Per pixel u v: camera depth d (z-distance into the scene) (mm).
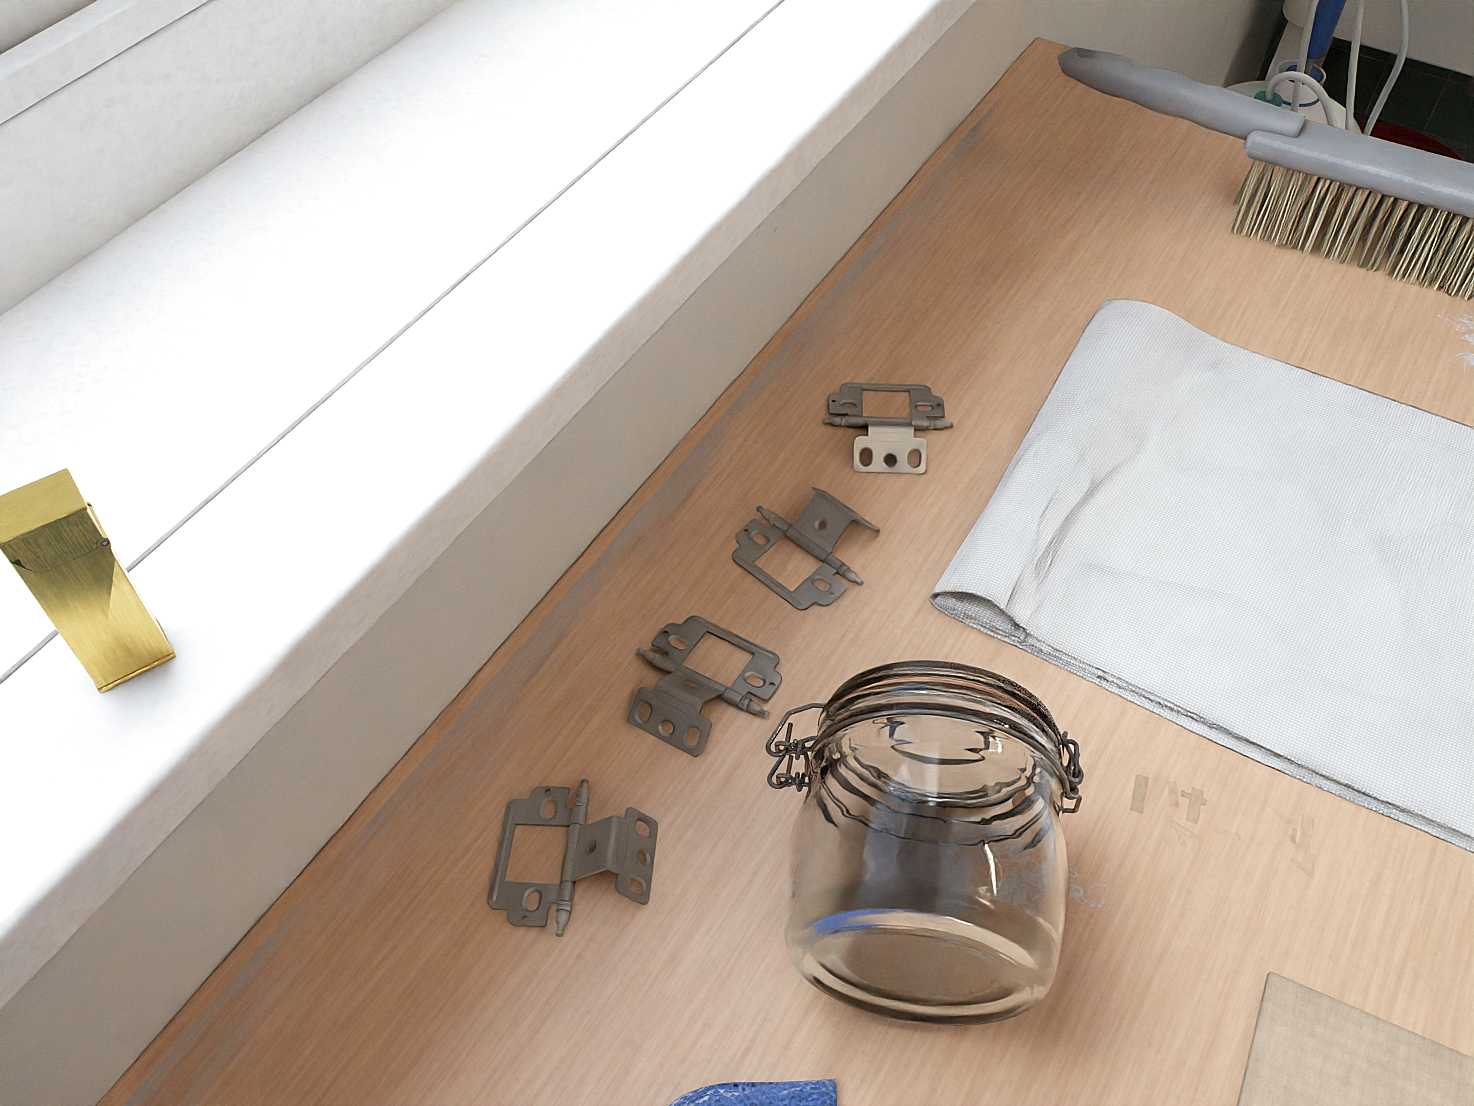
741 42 555
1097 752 566
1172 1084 480
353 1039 488
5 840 323
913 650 599
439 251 466
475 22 563
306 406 417
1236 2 1602
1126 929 517
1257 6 1760
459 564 539
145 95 456
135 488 395
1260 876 531
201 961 495
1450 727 568
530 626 606
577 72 539
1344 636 599
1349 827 545
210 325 441
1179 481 658
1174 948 512
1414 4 1573
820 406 697
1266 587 616
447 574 534
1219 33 1589
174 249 466
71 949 426
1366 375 715
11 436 408
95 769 335
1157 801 552
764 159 503
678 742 565
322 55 519
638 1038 489
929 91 789
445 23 562
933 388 706
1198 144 849
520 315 445
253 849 494
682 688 565
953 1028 492
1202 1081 480
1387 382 712
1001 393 704
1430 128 2242
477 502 414
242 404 418
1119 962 508
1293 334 736
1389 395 706
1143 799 552
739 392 703
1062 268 770
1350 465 665
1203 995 500
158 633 348
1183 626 600
